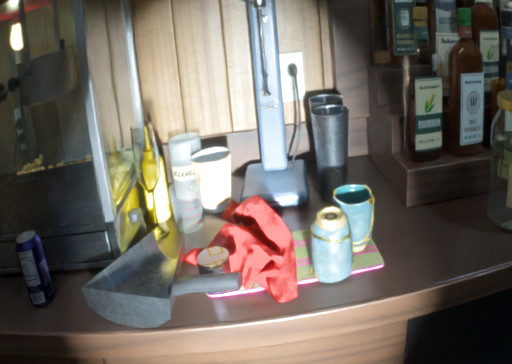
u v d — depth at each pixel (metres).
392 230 0.841
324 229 0.703
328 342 0.715
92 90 0.730
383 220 0.883
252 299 0.713
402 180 0.928
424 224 0.839
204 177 0.990
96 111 0.746
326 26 1.144
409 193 0.903
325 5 1.127
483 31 0.920
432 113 0.867
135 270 0.794
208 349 0.671
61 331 0.672
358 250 0.785
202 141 1.205
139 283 0.779
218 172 0.988
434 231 0.808
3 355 0.719
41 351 0.673
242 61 1.166
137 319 0.667
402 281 0.689
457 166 0.889
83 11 0.691
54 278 0.831
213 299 0.726
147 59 1.154
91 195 0.787
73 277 0.830
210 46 1.151
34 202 0.788
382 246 0.796
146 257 0.827
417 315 0.669
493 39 0.929
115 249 0.820
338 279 0.713
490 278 0.657
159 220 1.011
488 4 1.005
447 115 0.967
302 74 1.176
